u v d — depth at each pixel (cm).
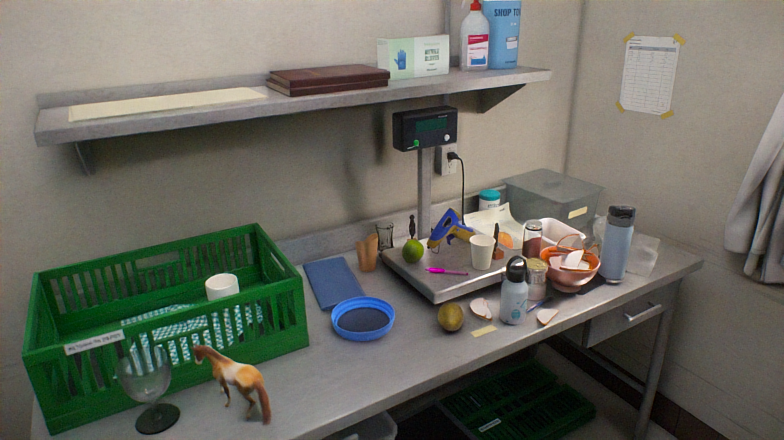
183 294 155.4
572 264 154.3
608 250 159.4
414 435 188.8
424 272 158.8
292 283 128.2
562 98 222.0
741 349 183.2
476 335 140.2
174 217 155.1
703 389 199.5
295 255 177.0
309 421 113.1
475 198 211.0
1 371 144.6
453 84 156.4
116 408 115.5
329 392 121.2
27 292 141.4
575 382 247.1
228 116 125.8
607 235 158.6
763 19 155.9
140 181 146.9
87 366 109.4
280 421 113.2
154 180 148.7
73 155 136.3
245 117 127.9
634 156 204.7
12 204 132.9
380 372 127.3
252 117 128.8
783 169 152.5
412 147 164.0
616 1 197.2
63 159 135.4
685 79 180.5
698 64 175.5
